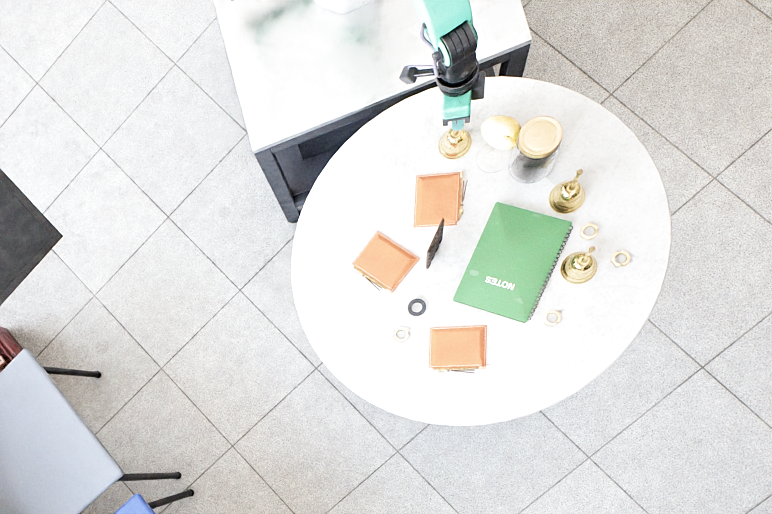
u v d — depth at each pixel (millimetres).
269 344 2172
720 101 1812
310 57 1623
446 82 1284
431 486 2033
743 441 1804
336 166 1598
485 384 1508
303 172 1986
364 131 1579
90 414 2358
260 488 2185
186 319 2253
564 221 1449
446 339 1525
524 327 1484
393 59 1568
